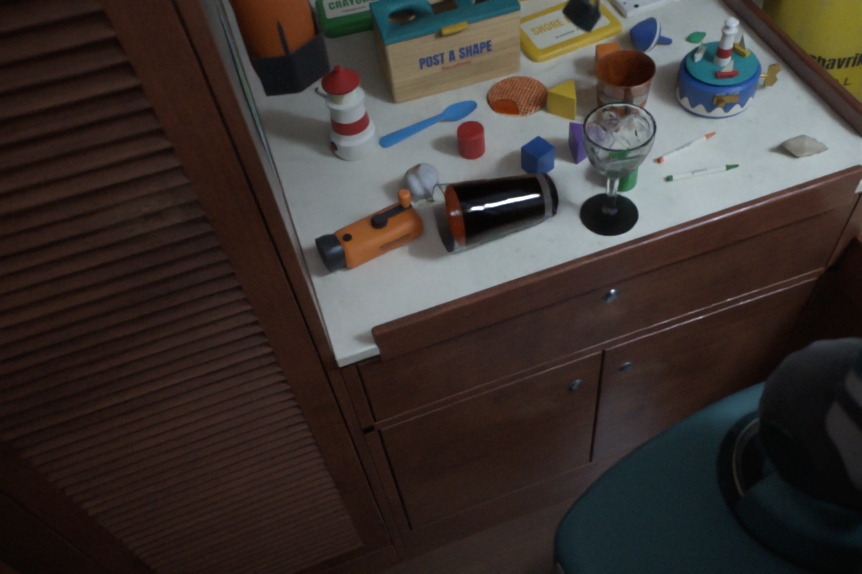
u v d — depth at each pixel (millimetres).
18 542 1035
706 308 1187
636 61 1128
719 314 1213
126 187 691
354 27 1317
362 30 1324
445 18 1142
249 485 1132
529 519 1570
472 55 1186
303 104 1235
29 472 934
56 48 576
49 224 698
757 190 1050
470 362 1080
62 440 915
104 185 673
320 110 1224
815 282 1234
